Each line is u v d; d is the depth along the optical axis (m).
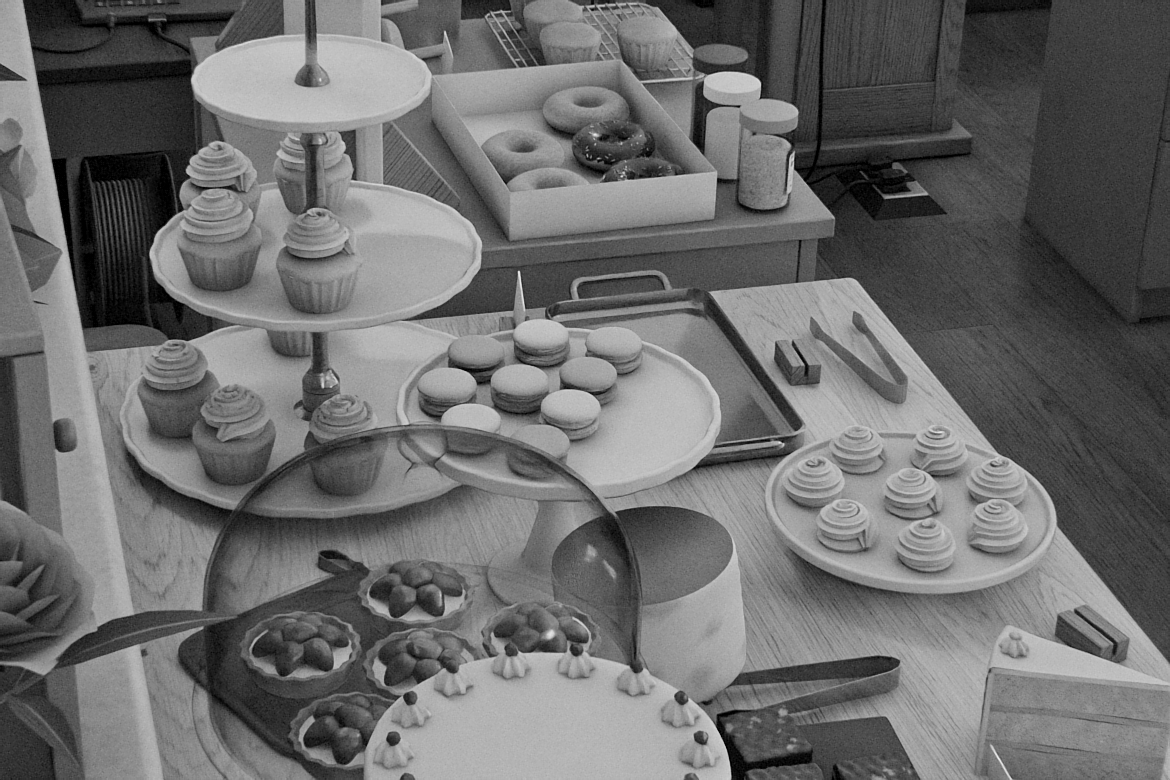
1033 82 4.834
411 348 2.081
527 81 2.471
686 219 2.258
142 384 1.928
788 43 4.068
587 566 1.634
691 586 1.596
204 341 2.078
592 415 1.689
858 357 2.137
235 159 1.904
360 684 1.661
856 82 4.401
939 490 1.832
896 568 1.763
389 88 1.831
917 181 4.381
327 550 1.819
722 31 4.338
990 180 4.395
